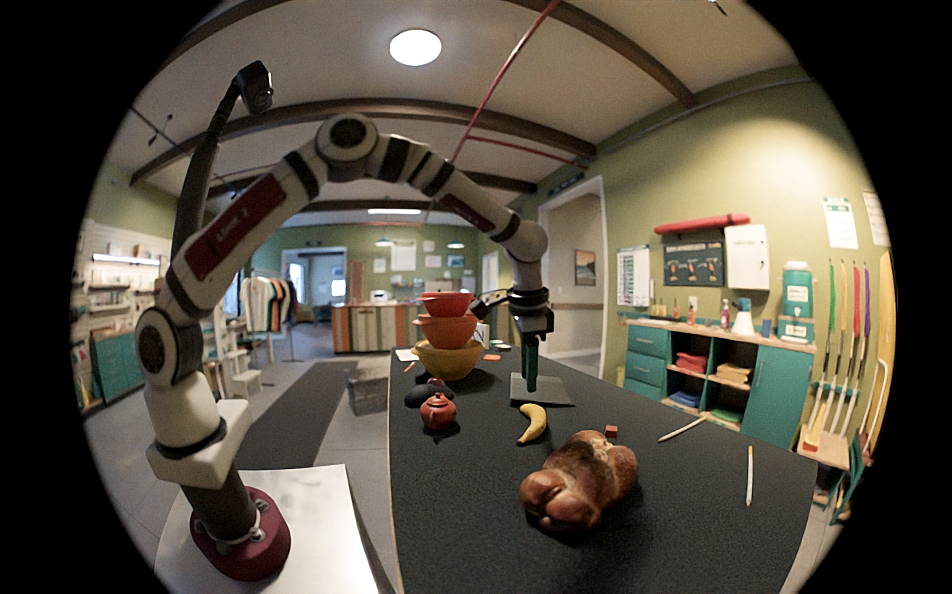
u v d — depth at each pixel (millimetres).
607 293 2831
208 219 3024
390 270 6684
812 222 554
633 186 2254
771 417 764
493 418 573
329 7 494
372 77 1465
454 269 7274
